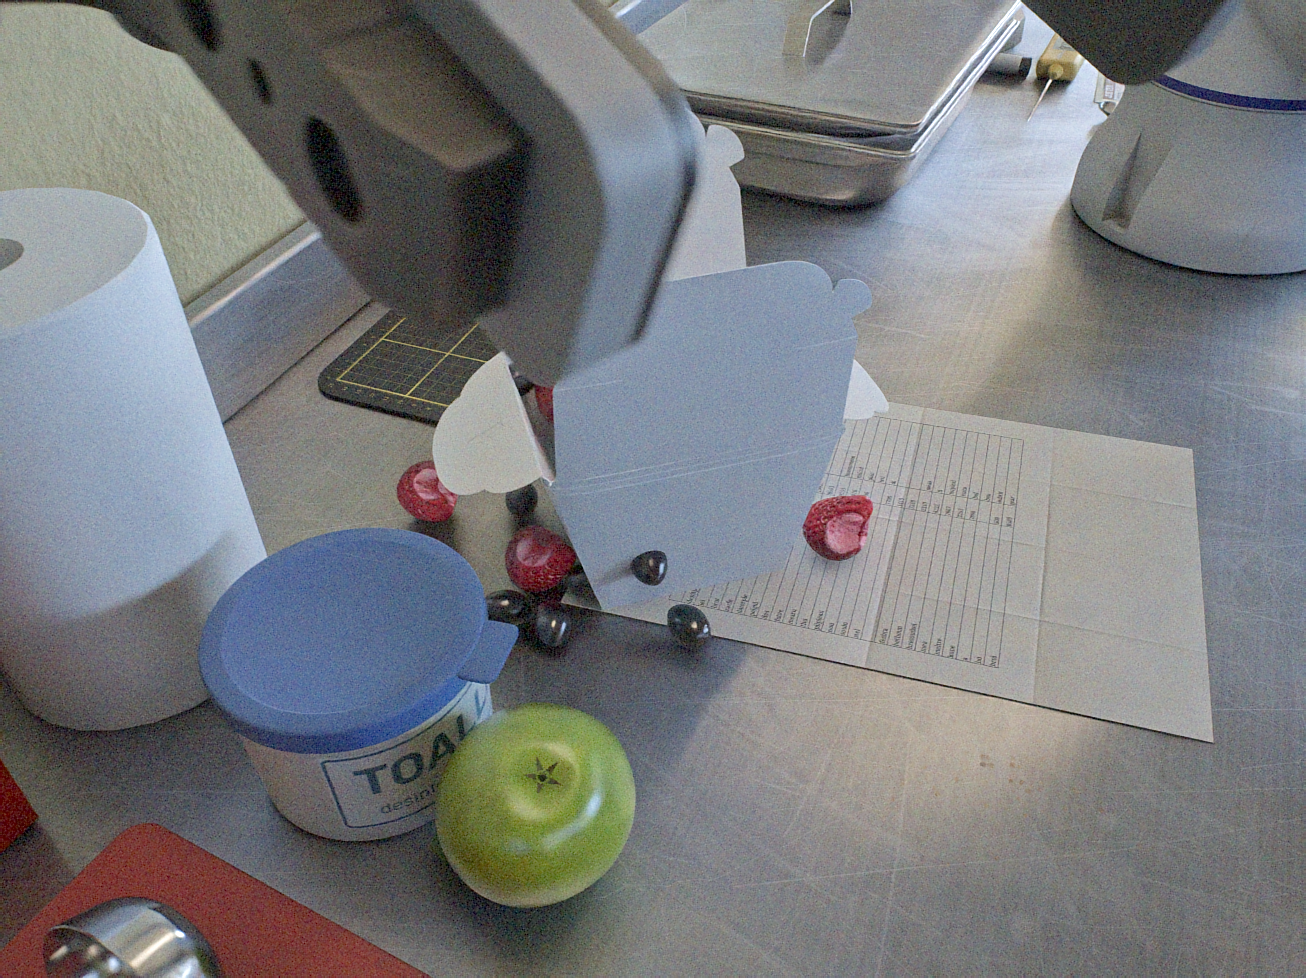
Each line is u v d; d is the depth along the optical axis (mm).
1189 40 100
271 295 680
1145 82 104
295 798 434
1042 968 404
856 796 461
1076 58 1047
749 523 525
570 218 61
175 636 479
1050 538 575
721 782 468
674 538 517
